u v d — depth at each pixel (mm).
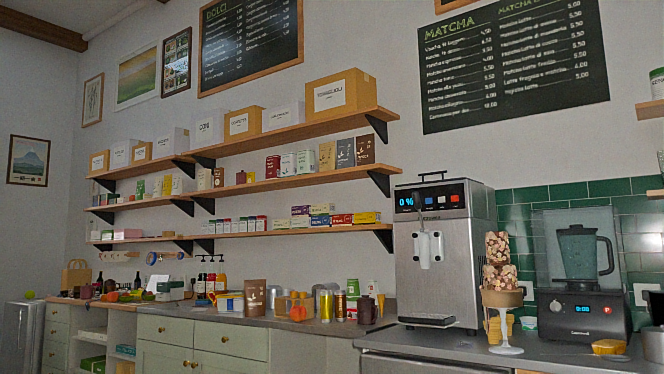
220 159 3295
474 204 1755
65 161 4776
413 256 1821
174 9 3901
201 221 3350
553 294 1577
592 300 1499
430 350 1492
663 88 1603
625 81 1801
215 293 2684
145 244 3771
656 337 1241
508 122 2063
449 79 2249
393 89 2459
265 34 3121
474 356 1404
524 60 2036
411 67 2405
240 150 3060
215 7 3512
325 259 2612
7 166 4335
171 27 3899
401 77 2436
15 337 3713
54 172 4676
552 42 1972
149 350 2741
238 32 3305
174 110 3729
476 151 2139
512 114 2042
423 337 1671
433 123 2275
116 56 4455
